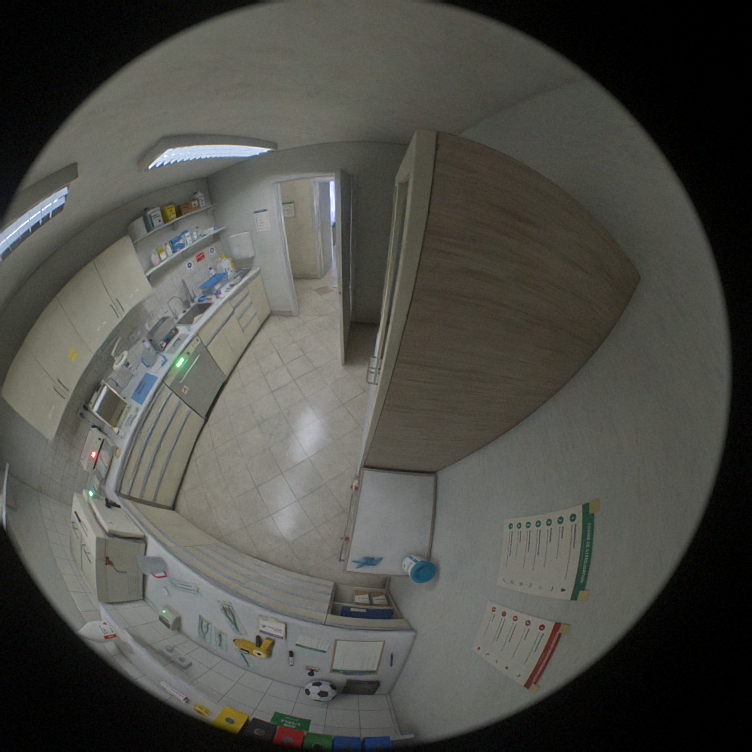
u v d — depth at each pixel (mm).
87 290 423
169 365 1289
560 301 154
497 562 264
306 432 1907
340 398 2159
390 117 491
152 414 1117
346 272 1858
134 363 1229
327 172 1377
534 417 354
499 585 196
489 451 525
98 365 768
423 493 847
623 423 91
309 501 1488
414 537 706
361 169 1329
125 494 658
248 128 453
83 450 461
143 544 384
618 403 111
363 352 2589
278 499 1478
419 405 405
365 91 228
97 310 575
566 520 144
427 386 349
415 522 755
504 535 300
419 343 274
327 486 1582
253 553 1118
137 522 483
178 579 349
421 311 232
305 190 2470
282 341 2721
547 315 178
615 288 84
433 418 442
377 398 412
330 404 2112
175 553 502
